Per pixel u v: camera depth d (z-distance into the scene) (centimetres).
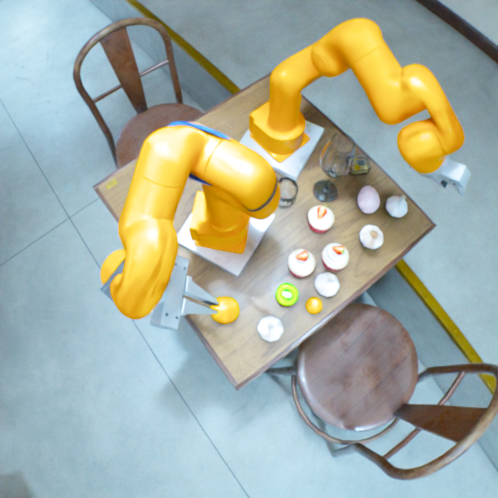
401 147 67.9
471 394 128.3
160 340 179.5
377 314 123.5
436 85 60.2
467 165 143.4
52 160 224.3
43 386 180.7
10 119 242.2
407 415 104.1
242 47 182.7
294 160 113.2
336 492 144.4
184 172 60.4
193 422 164.8
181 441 162.8
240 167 61.9
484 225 134.0
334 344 123.4
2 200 220.9
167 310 75.8
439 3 167.6
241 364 98.3
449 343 127.9
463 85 156.5
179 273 78.8
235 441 159.2
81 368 180.9
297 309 100.6
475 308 124.7
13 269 204.4
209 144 63.8
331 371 120.7
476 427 72.9
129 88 155.5
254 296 103.7
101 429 169.9
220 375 169.8
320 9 185.1
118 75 149.0
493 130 146.4
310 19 183.4
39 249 205.7
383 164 150.0
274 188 68.9
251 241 107.1
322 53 72.1
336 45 67.0
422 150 64.9
